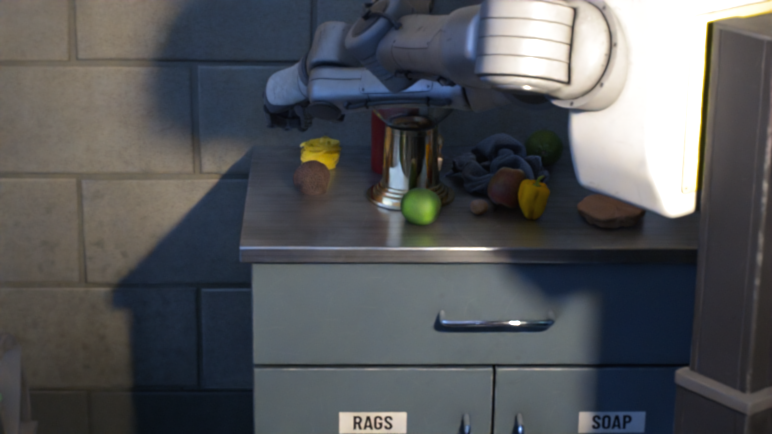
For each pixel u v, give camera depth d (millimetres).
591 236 2857
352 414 2907
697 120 2209
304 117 2992
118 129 3248
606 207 2915
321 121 3254
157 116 3243
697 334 2263
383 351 2874
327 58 2817
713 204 2201
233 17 3190
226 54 3210
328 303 2845
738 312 2205
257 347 2866
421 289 2842
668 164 2200
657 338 2880
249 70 3220
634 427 2929
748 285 2184
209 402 3424
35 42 3193
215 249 3326
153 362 3394
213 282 3348
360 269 2829
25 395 2523
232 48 3207
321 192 3021
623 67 2178
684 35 2157
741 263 2186
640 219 2931
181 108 3240
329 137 3264
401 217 2925
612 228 2891
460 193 3035
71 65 3212
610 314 2865
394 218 2921
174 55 3208
